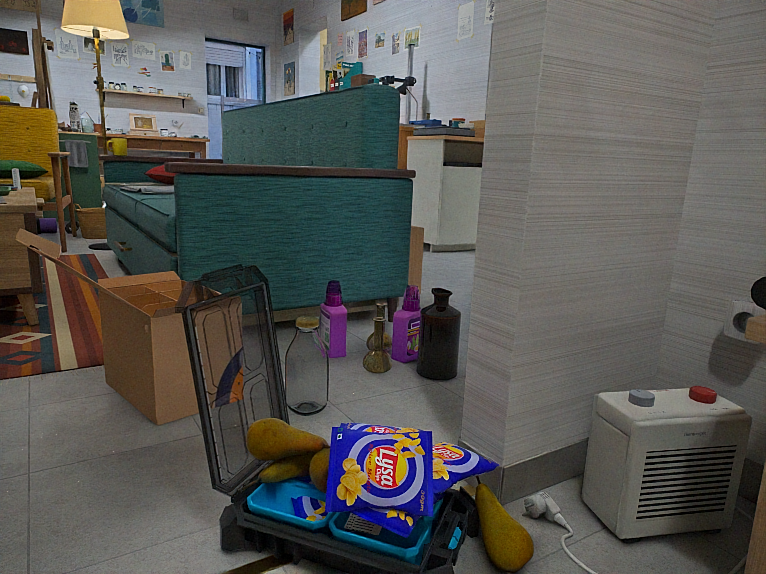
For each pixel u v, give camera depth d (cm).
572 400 108.0
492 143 95.9
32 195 220.9
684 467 91.6
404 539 87.6
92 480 105.8
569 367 105.3
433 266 337.7
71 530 91.8
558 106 89.2
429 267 334.0
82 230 390.7
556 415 106.4
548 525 97.6
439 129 374.9
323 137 225.8
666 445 89.8
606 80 93.8
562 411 107.1
